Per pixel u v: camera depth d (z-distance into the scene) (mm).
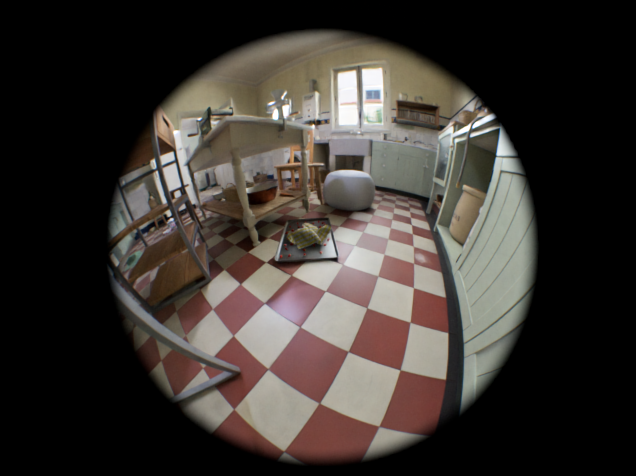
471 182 595
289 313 519
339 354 383
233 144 517
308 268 733
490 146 318
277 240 964
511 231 162
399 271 685
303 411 226
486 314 199
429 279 615
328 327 470
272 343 411
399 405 209
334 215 1294
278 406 232
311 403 249
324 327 470
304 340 428
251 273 701
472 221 556
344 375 322
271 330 453
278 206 989
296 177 2847
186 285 588
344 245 895
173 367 224
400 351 361
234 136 498
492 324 162
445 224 881
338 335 442
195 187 1205
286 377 315
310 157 1794
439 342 346
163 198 1389
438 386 216
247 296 577
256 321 479
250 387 269
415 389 237
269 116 2724
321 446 132
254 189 1205
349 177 1196
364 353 378
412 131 1669
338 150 2077
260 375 309
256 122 546
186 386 191
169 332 132
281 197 1178
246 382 280
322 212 1364
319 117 2236
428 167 1528
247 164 3385
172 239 554
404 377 282
